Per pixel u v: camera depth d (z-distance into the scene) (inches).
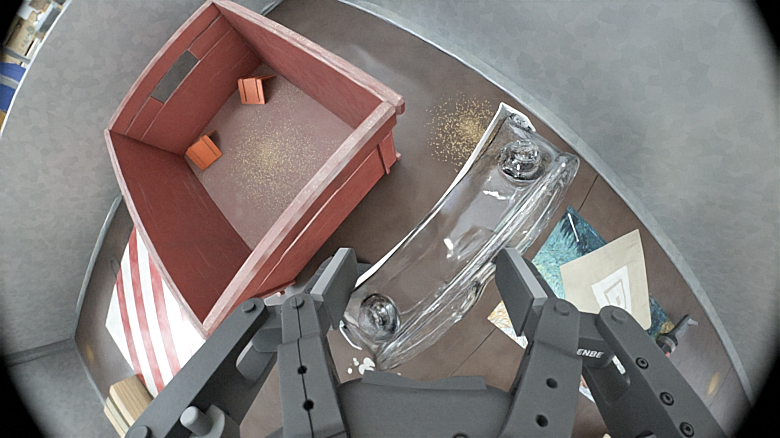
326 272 3.48
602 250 11.29
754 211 4.32
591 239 11.51
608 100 8.88
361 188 11.13
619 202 11.64
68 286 12.10
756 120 2.96
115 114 8.12
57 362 10.22
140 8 8.19
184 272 7.16
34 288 8.35
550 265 11.57
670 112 6.35
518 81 12.91
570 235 11.63
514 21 9.48
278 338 2.60
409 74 13.98
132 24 8.44
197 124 13.64
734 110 3.65
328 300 3.06
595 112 10.10
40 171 7.20
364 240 12.69
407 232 12.57
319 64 7.45
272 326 2.55
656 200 10.14
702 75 4.17
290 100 13.94
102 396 12.28
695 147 6.11
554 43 8.88
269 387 11.76
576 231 11.66
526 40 9.97
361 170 9.28
